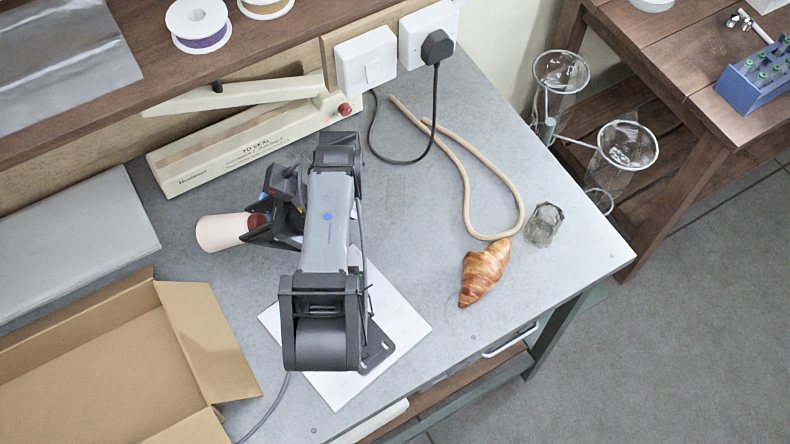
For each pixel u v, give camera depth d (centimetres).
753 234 221.5
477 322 115.6
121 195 125.0
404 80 141.4
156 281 108.6
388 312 114.6
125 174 127.3
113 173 127.4
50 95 84.5
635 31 154.4
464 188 127.7
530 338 183.4
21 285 116.0
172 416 107.0
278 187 93.8
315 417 107.5
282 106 129.7
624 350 201.9
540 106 206.1
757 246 219.3
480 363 177.9
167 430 96.6
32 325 110.9
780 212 225.7
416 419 191.5
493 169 129.7
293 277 74.4
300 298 77.4
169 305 107.0
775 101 144.9
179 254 121.3
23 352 104.8
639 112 212.3
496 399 194.4
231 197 127.2
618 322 206.2
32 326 110.1
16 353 104.0
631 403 194.2
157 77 86.0
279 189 93.8
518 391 195.6
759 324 206.2
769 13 157.8
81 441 104.9
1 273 117.1
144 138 128.7
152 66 86.9
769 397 195.2
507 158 132.1
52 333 105.0
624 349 202.0
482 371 176.8
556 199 127.7
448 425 190.7
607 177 200.3
